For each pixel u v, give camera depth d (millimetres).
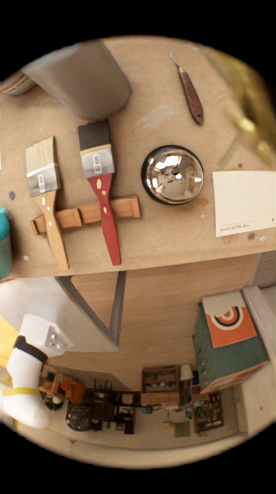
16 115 137
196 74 112
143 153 189
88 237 256
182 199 183
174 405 1873
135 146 184
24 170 193
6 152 171
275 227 234
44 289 381
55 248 229
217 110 144
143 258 276
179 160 157
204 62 93
